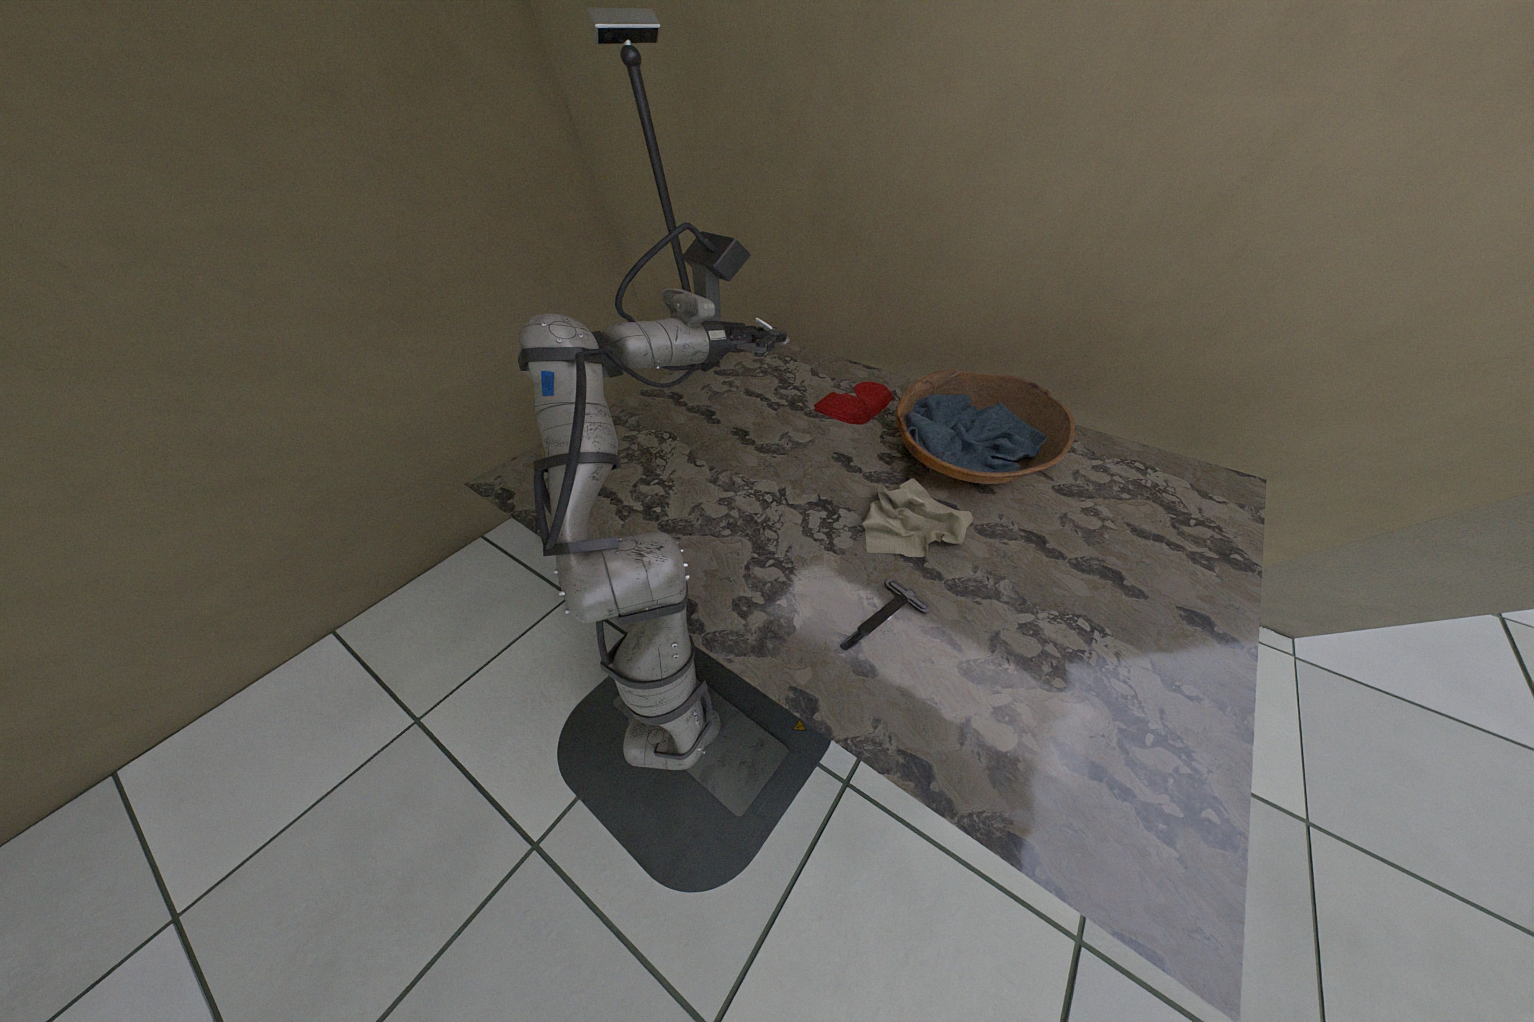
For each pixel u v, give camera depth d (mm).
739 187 936
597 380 417
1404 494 756
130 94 584
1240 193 569
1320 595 1018
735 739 799
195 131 638
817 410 926
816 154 801
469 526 1440
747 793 740
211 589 968
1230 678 517
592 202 1163
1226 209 587
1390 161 491
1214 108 524
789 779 760
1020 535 677
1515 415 605
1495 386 592
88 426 710
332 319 876
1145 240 658
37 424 670
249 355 811
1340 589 977
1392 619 970
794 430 882
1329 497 826
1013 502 727
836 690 518
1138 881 393
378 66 741
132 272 662
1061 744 472
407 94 786
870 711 500
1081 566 634
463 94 845
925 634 565
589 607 346
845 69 677
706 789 752
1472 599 843
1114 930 372
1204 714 490
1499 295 528
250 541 976
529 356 384
